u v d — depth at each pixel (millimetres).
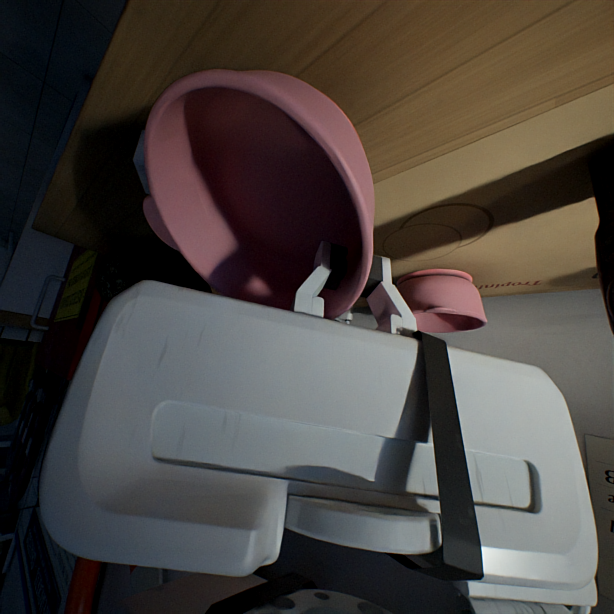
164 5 116
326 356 100
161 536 62
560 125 144
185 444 80
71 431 69
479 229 241
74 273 704
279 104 82
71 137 197
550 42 112
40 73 1020
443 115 147
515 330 379
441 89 134
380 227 257
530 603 94
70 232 359
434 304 307
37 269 858
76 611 790
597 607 278
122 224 318
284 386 92
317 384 94
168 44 130
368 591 413
